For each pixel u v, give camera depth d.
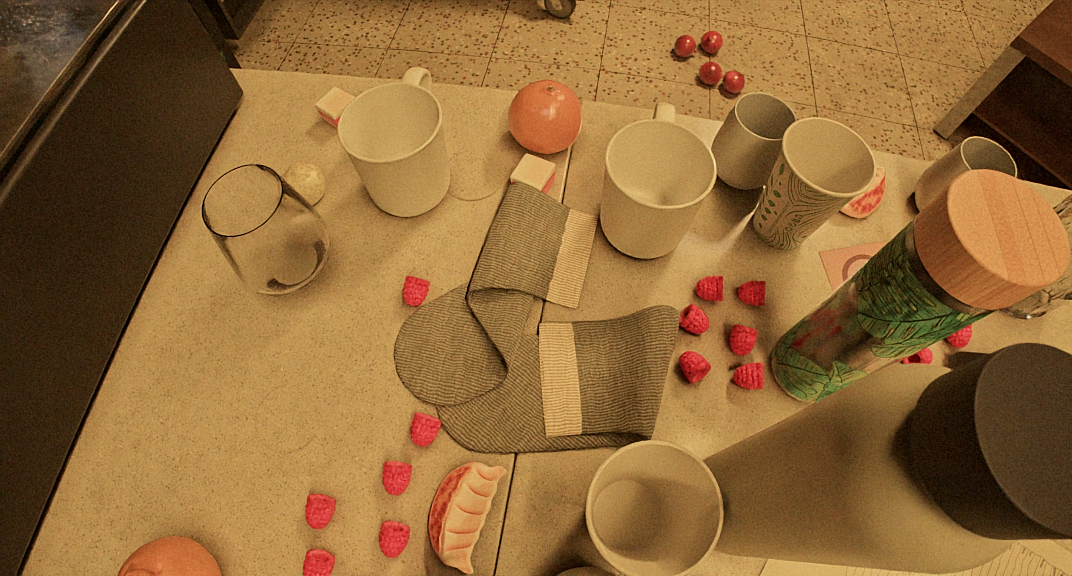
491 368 0.437
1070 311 0.466
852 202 0.492
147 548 0.330
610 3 2.051
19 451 0.348
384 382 0.437
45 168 0.342
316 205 0.510
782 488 0.227
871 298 0.297
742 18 2.027
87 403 0.408
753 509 0.262
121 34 0.384
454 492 0.378
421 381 0.433
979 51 2.001
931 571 0.167
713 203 0.512
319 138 0.545
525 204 0.481
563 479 0.407
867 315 0.304
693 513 0.331
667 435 0.421
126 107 0.403
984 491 0.131
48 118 0.342
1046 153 1.562
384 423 0.423
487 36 1.958
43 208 0.345
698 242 0.494
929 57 1.969
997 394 0.136
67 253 0.371
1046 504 0.123
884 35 2.015
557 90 0.483
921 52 1.980
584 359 0.441
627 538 0.383
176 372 0.438
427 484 0.404
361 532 0.388
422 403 0.431
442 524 0.370
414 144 0.513
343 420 0.424
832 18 2.048
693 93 1.842
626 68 1.888
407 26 1.987
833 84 1.882
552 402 0.426
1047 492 0.124
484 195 0.514
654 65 1.898
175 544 0.338
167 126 0.453
